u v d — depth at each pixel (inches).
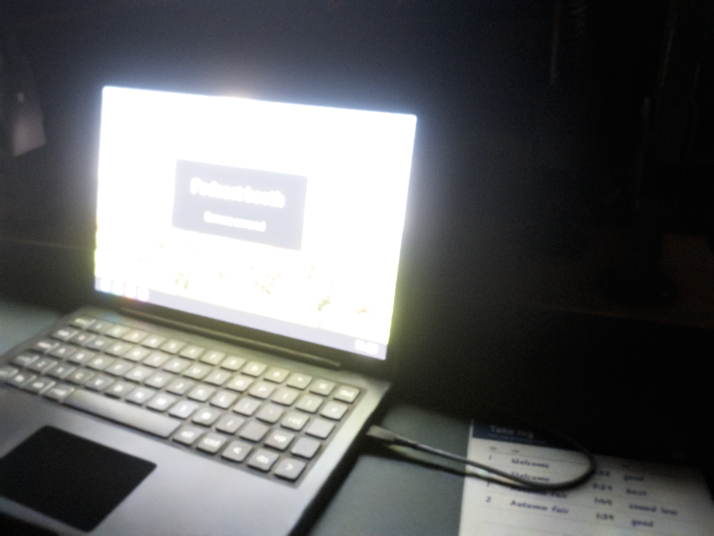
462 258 23.68
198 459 16.74
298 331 20.70
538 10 89.83
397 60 82.30
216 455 16.86
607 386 20.07
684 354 20.17
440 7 92.66
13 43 28.49
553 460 17.23
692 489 16.28
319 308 20.31
